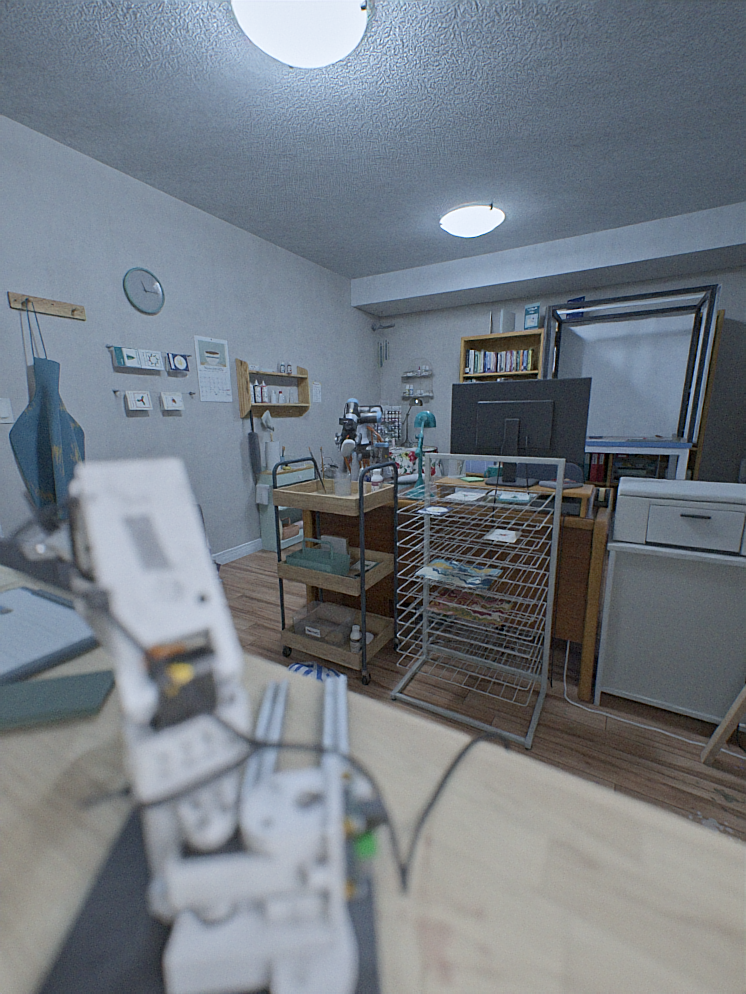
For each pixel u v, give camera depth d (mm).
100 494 237
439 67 1703
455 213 2860
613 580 1587
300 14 1377
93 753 373
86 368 2353
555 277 3560
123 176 2433
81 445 2366
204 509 3099
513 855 285
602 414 3572
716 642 1468
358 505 1653
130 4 1450
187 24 1518
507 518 1728
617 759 1442
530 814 313
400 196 2693
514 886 267
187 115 1963
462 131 2083
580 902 259
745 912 256
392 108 1921
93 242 2330
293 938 202
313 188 2588
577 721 1612
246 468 3406
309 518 2259
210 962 199
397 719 407
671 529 1490
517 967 230
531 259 3543
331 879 196
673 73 1769
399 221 3044
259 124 2020
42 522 396
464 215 2850
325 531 2273
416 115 1968
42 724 409
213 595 237
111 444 2501
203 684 214
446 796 327
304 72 1720
